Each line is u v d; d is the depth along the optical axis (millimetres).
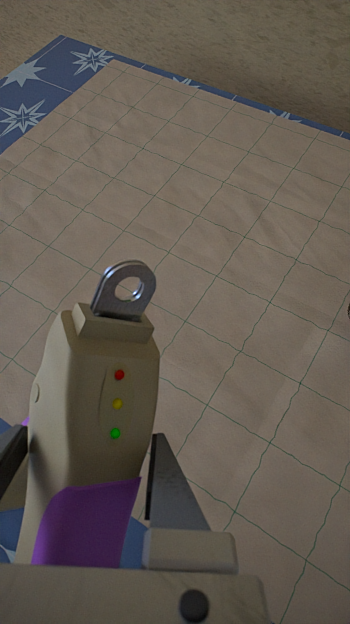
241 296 461
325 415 395
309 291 461
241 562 340
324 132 587
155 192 545
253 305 455
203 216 522
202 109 624
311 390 407
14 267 494
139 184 554
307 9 578
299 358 424
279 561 339
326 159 561
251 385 412
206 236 505
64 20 857
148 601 84
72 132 611
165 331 445
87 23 827
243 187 543
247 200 531
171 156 577
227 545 105
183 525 115
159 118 618
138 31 770
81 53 712
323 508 356
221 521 355
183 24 706
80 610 81
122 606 83
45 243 512
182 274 480
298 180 544
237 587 89
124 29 785
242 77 716
